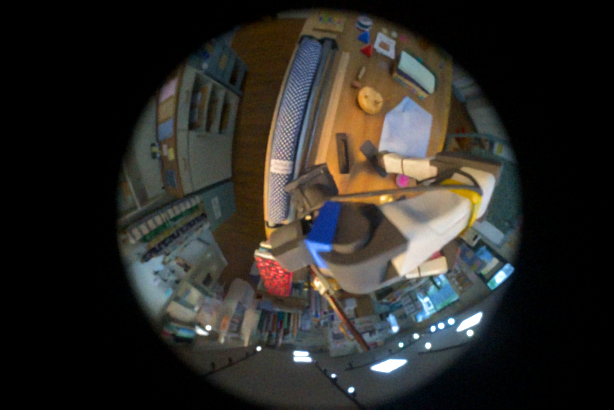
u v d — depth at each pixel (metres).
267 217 0.566
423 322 1.992
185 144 0.388
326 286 0.456
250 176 1.281
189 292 0.837
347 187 0.508
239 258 2.175
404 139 0.375
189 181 0.551
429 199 0.075
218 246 1.983
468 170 0.055
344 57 0.179
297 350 3.027
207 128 0.639
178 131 0.279
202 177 0.707
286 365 1.118
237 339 1.729
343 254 0.070
